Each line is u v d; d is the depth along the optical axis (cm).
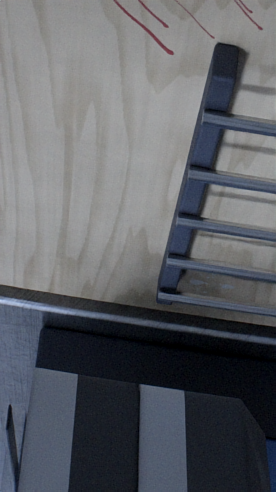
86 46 47.3
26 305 75.0
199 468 7.2
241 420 7.7
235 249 63.3
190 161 51.8
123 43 46.8
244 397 77.3
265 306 65.2
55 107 51.8
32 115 52.7
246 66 47.3
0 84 50.6
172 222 59.9
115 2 44.3
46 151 55.6
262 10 43.9
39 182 58.6
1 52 48.3
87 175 57.4
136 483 7.0
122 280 68.9
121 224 62.0
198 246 63.4
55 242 65.1
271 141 52.5
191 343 77.6
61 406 7.4
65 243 65.0
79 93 50.6
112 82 49.5
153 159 55.2
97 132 53.4
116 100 50.8
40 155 56.0
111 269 67.6
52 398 7.5
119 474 7.0
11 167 57.5
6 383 91.3
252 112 50.5
